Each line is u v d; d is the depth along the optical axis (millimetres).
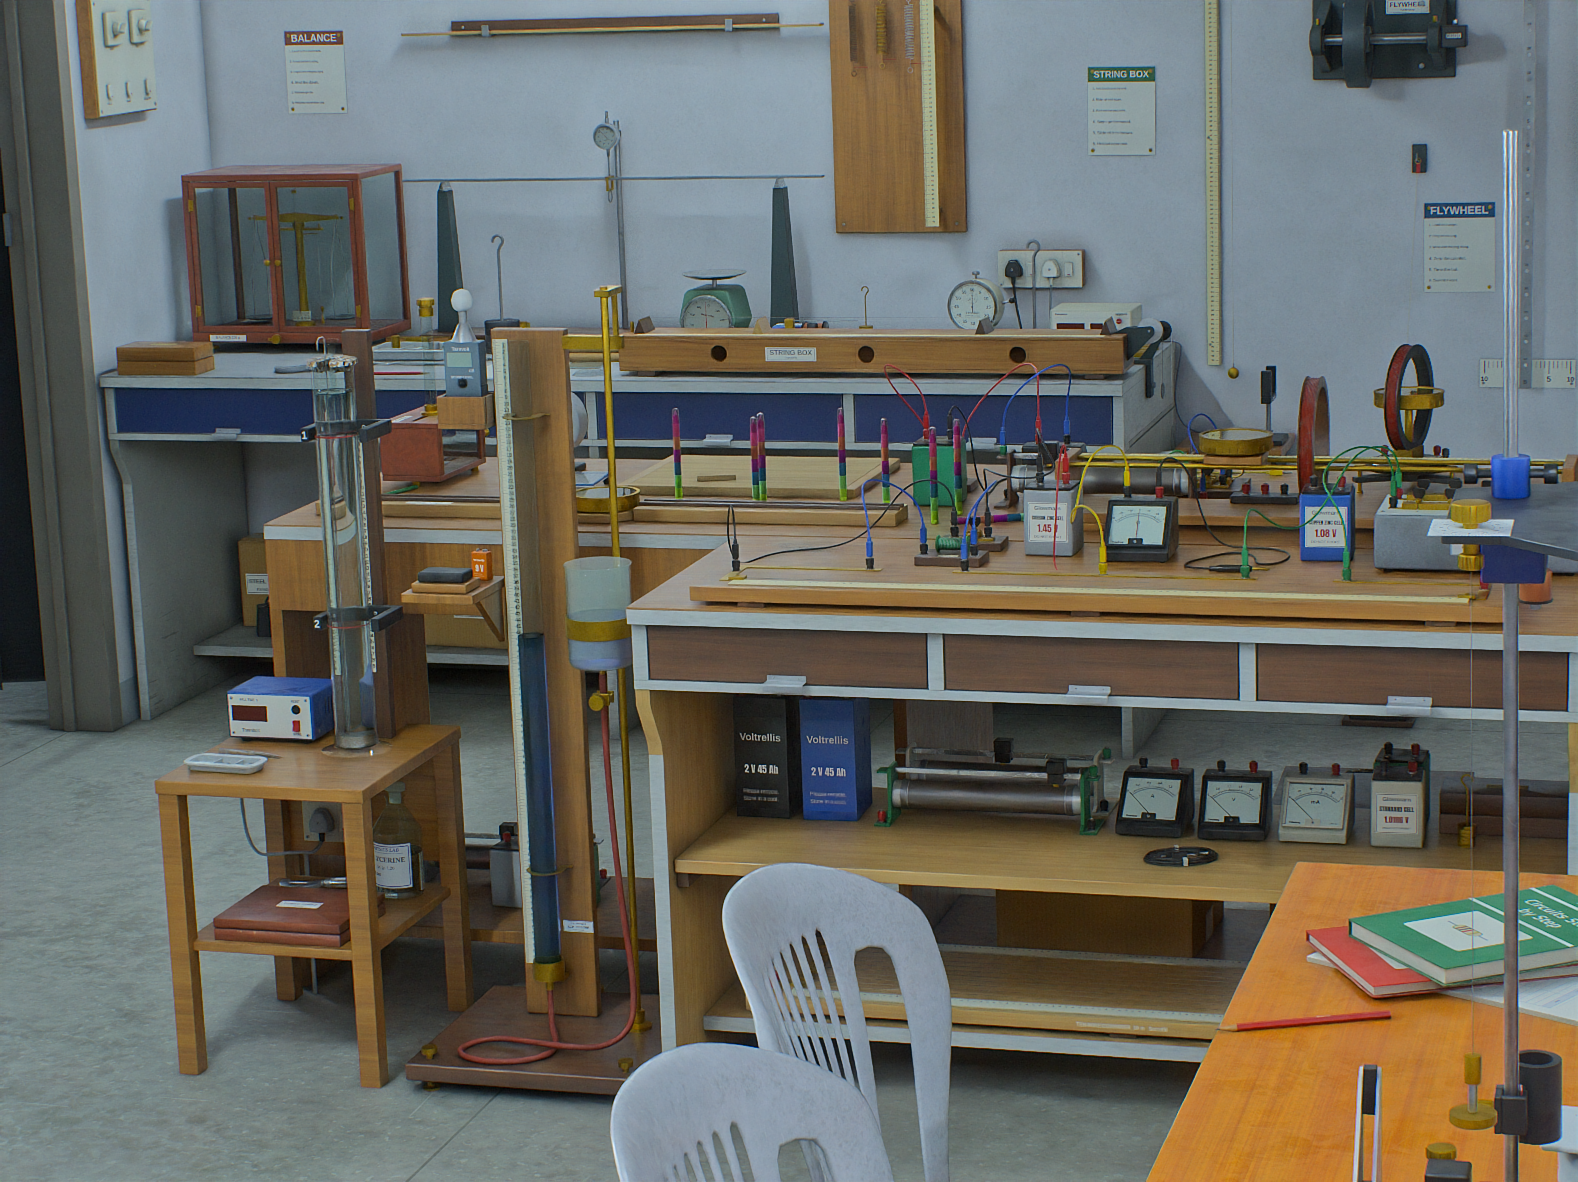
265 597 7813
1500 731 6940
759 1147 2690
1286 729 7019
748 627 4620
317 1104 5013
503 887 5558
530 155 7533
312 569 5397
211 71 7712
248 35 7666
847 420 6790
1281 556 4852
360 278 7401
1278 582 4530
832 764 4980
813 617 4589
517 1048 5081
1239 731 7017
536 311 7610
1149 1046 4795
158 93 7499
